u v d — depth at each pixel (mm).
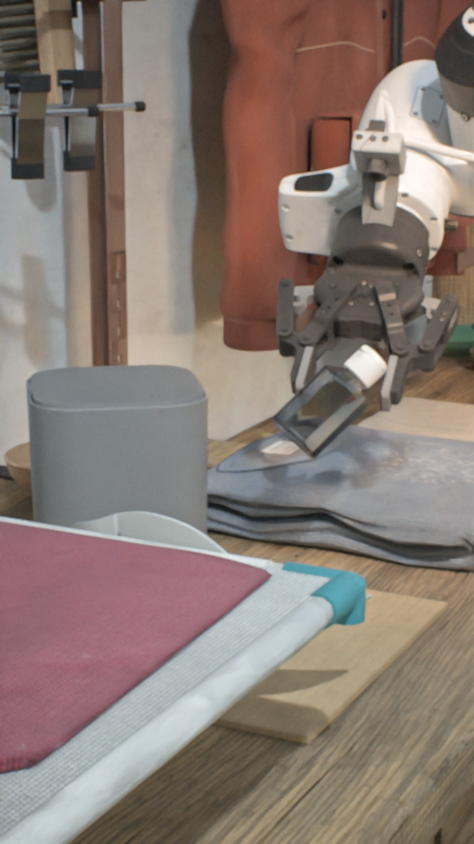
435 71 1297
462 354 2299
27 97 1123
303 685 953
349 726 908
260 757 870
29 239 1453
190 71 1693
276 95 1470
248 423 1917
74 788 587
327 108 1603
